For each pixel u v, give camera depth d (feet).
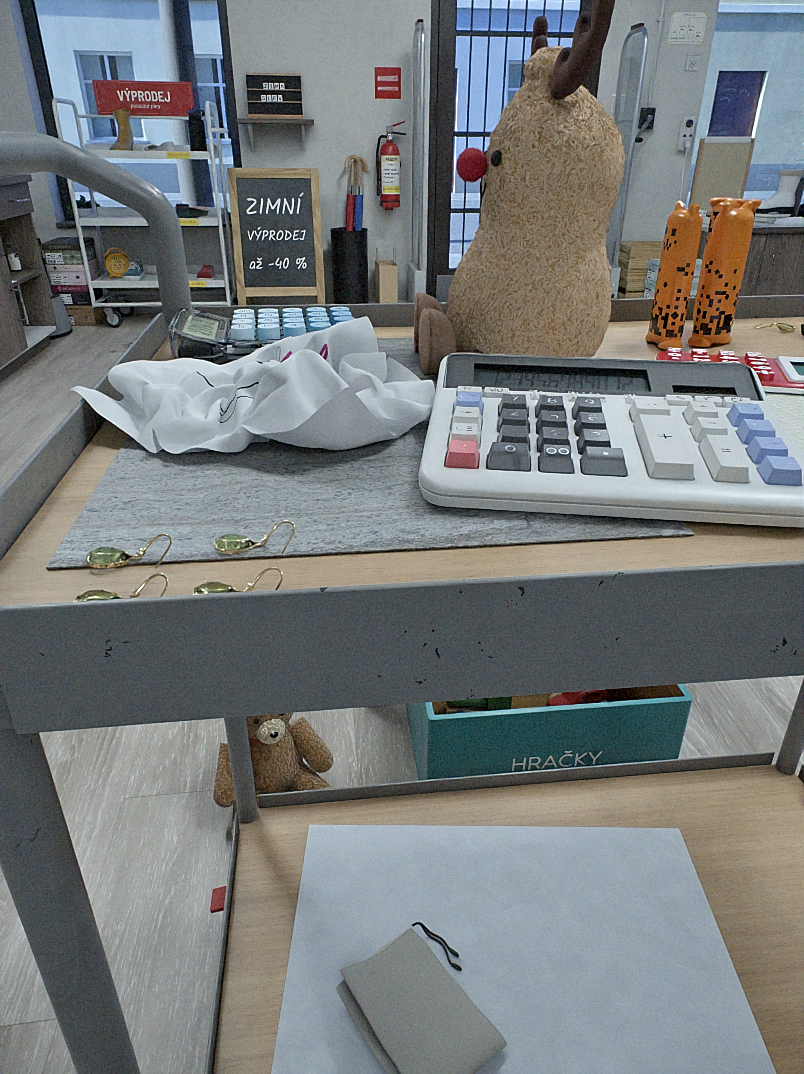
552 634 0.829
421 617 0.797
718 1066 2.221
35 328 12.378
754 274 14.601
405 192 14.630
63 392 10.308
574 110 1.481
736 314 2.298
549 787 3.164
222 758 3.708
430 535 1.007
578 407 1.213
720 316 1.930
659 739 3.673
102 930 3.282
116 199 1.903
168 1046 2.868
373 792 3.099
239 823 3.016
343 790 3.073
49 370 11.292
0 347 10.238
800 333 2.119
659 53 14.029
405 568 0.937
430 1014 2.293
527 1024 2.317
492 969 2.467
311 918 2.624
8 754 0.832
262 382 1.261
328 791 3.065
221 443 1.224
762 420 1.162
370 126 14.025
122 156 12.542
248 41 13.191
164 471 1.199
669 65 14.143
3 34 12.764
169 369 1.529
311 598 0.769
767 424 1.149
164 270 1.981
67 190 14.434
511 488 1.047
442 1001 2.330
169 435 1.242
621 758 3.706
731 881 2.771
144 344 1.798
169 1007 2.994
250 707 0.828
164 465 1.221
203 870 3.548
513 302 1.591
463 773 3.627
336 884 2.743
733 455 1.065
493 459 1.080
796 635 0.872
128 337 13.248
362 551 0.969
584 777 3.205
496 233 1.619
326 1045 2.261
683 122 14.519
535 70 1.511
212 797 3.941
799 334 2.108
